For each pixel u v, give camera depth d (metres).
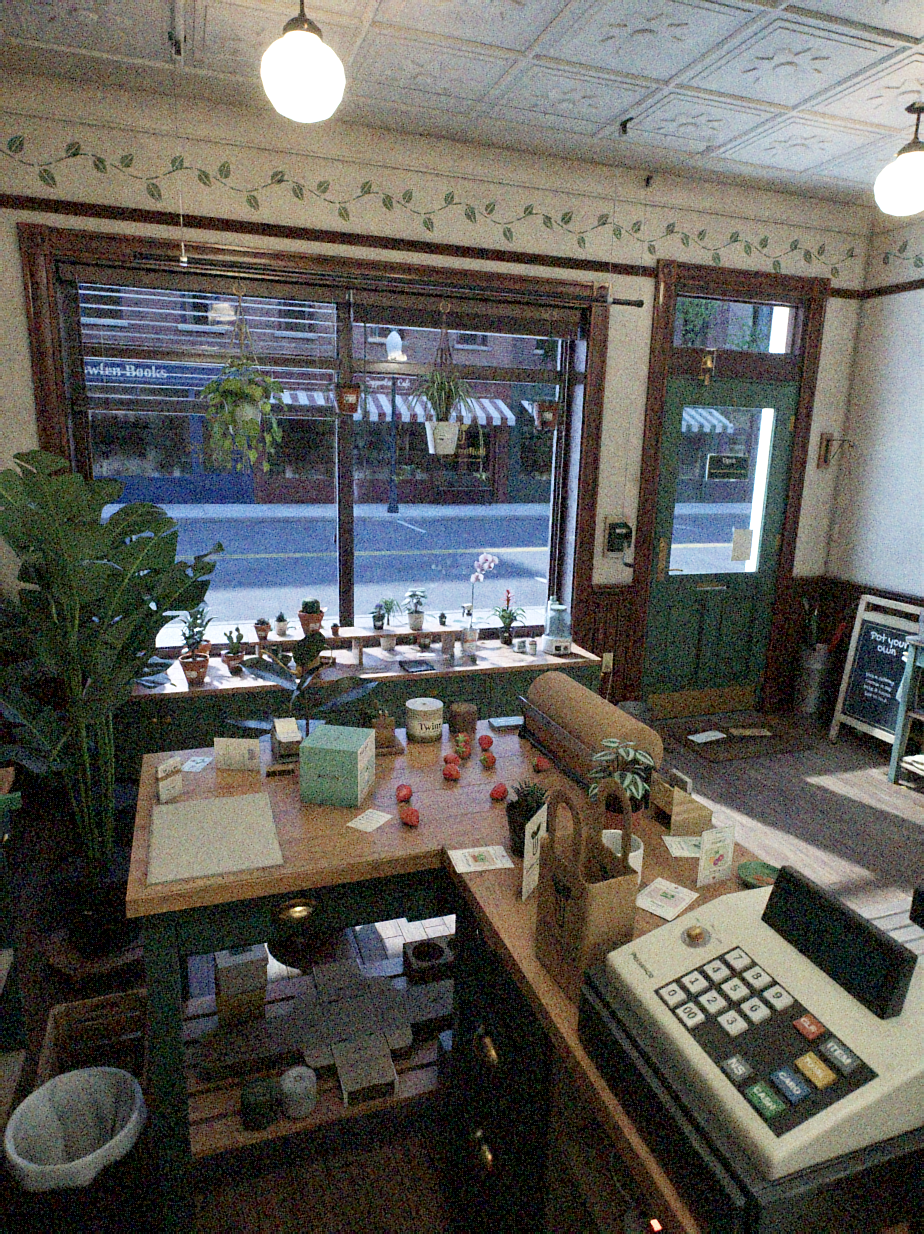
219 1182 1.837
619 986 1.028
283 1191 1.819
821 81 2.948
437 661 4.097
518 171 3.856
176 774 1.804
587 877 1.245
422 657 4.164
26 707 2.401
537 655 4.262
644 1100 0.913
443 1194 1.823
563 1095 1.252
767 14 2.494
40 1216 1.544
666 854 1.571
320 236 3.637
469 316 4.019
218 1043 1.930
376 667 3.948
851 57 2.763
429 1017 2.035
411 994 2.118
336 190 3.628
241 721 2.507
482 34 2.671
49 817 3.543
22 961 2.584
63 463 1.951
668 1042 0.924
